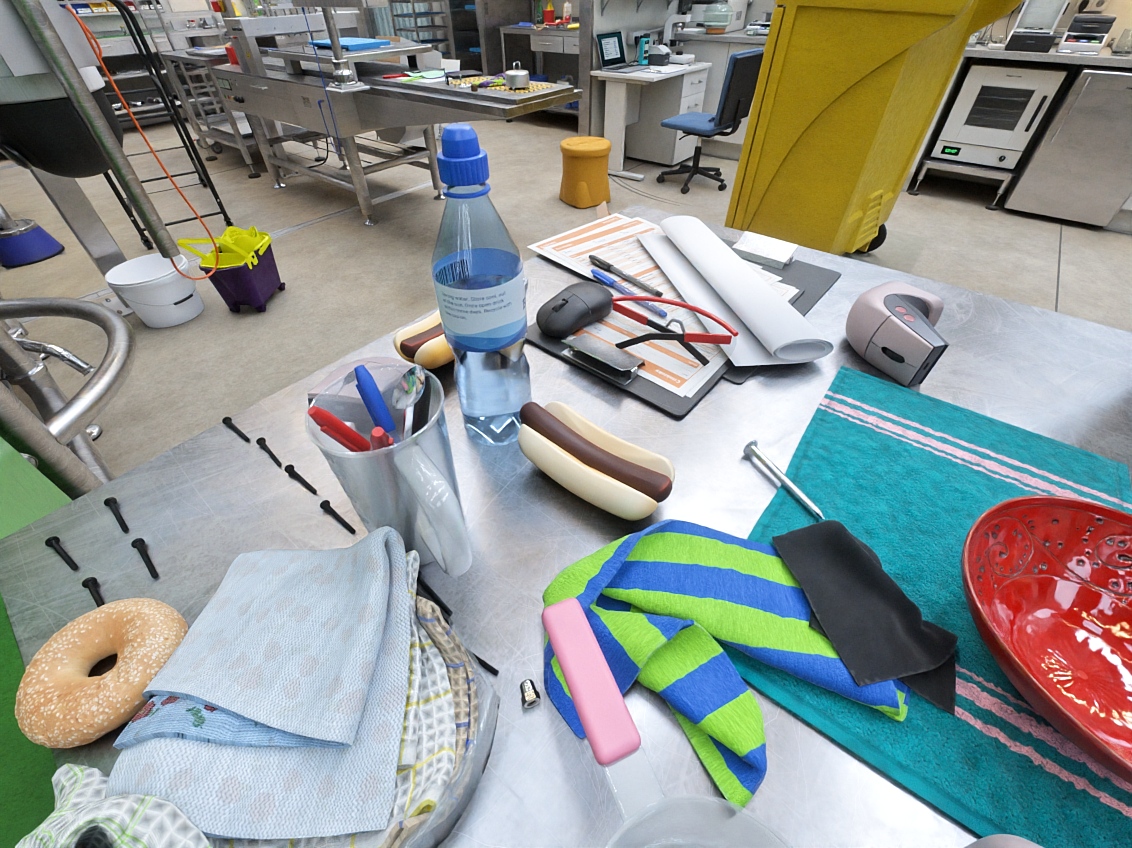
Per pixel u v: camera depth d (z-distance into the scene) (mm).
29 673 284
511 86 2286
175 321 2343
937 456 429
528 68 5692
